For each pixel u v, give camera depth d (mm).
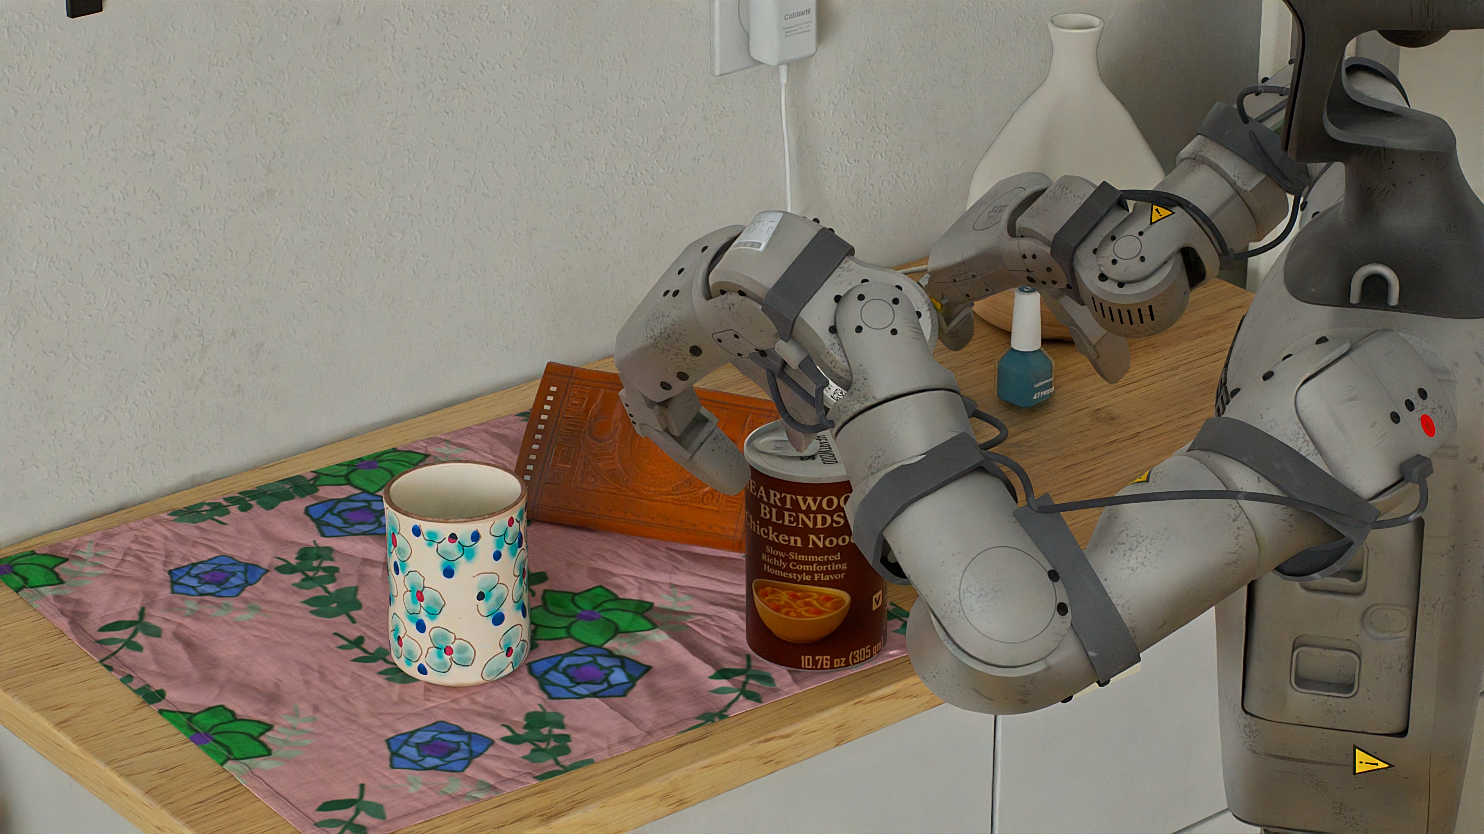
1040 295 2381
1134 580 1643
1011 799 2098
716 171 2419
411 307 2296
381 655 2015
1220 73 2697
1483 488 1762
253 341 2228
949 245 2210
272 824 1857
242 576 2097
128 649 2021
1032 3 2553
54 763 1954
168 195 2156
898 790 2035
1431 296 1758
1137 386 2339
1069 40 2362
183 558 2119
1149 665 2138
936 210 2558
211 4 2134
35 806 2002
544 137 2319
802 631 1986
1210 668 2175
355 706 1964
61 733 1941
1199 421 2292
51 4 2067
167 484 2221
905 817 2046
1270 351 1764
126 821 1919
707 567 2110
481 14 2258
